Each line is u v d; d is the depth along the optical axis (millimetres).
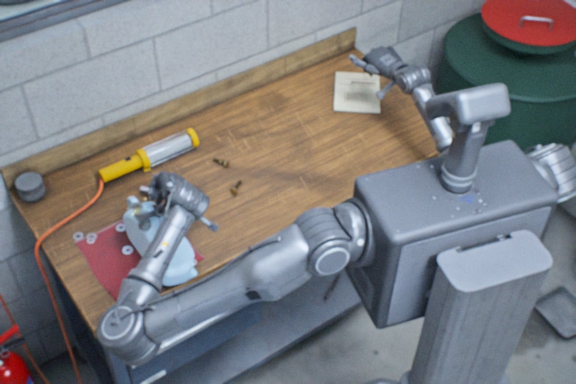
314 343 2794
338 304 2710
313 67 2557
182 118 2358
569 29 2497
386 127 2333
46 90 2017
